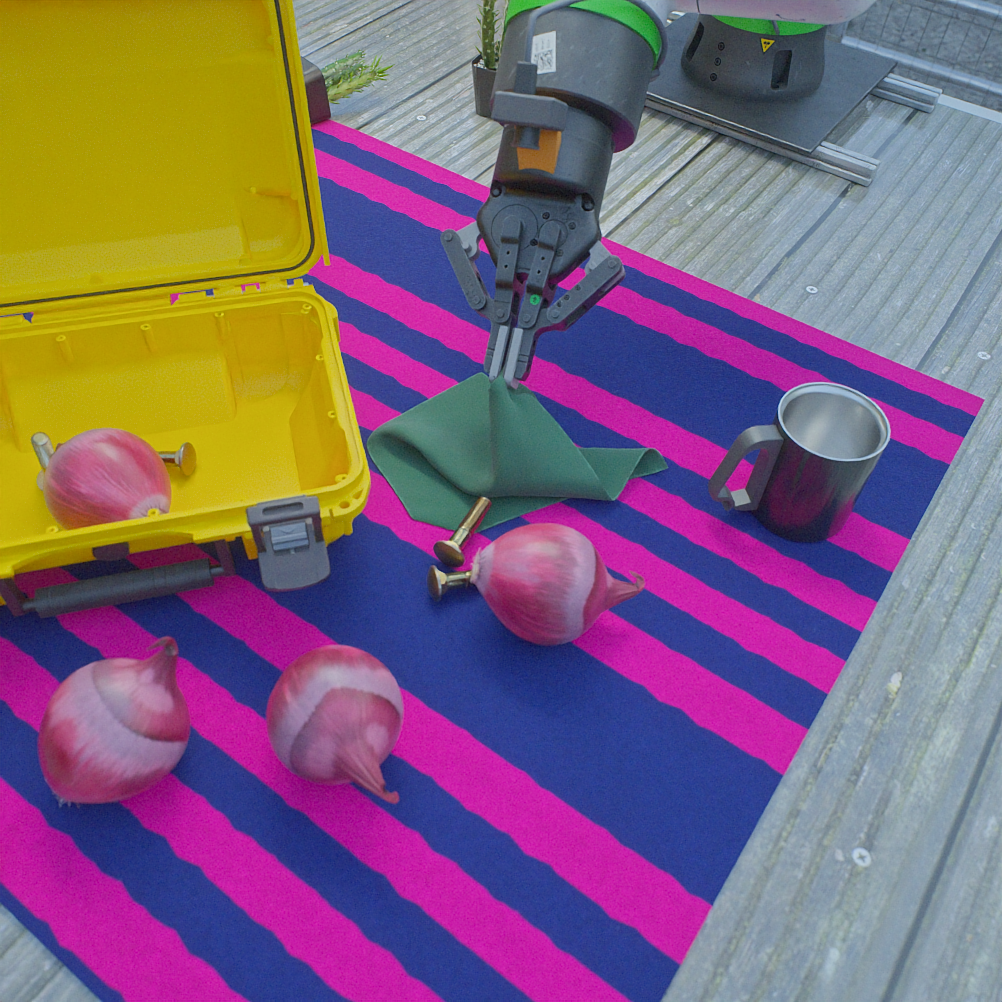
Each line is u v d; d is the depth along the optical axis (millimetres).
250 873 483
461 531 610
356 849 492
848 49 1076
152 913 468
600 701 553
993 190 941
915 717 558
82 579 595
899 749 545
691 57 1022
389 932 467
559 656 572
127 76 600
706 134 992
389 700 486
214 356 672
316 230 663
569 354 752
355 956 459
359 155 933
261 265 666
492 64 964
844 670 577
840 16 581
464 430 689
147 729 468
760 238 872
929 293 827
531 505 647
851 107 987
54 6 570
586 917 475
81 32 581
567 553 533
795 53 962
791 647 582
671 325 780
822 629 592
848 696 566
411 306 783
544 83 570
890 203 919
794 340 774
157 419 668
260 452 660
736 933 476
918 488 672
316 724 466
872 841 509
